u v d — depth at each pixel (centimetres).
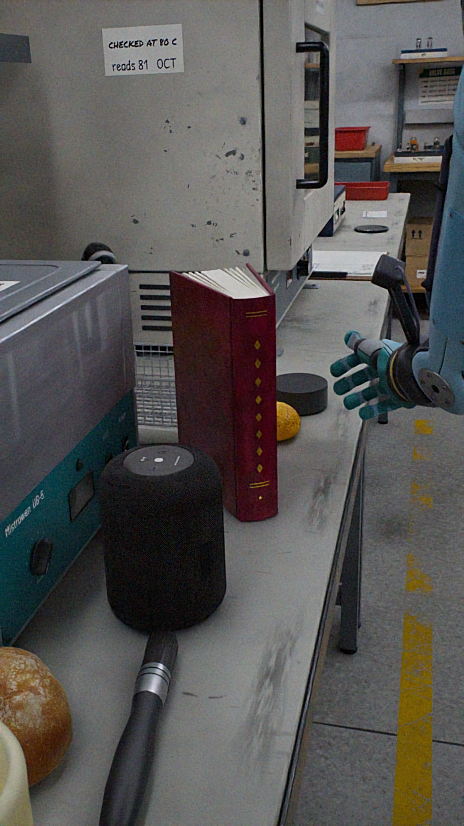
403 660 198.9
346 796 161.7
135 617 63.0
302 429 100.7
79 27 115.2
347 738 176.0
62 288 71.3
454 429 329.2
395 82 477.6
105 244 125.5
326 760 170.5
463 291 60.1
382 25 469.0
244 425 76.0
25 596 62.2
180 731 54.0
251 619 65.1
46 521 65.1
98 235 125.3
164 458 63.5
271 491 79.2
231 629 64.0
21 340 59.6
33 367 61.6
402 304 77.2
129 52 114.6
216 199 118.7
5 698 49.4
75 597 68.9
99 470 75.5
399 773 166.5
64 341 66.8
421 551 244.8
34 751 48.6
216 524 62.7
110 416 77.5
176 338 86.0
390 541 250.9
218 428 80.0
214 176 117.6
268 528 78.4
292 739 53.0
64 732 50.6
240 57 111.1
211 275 83.0
